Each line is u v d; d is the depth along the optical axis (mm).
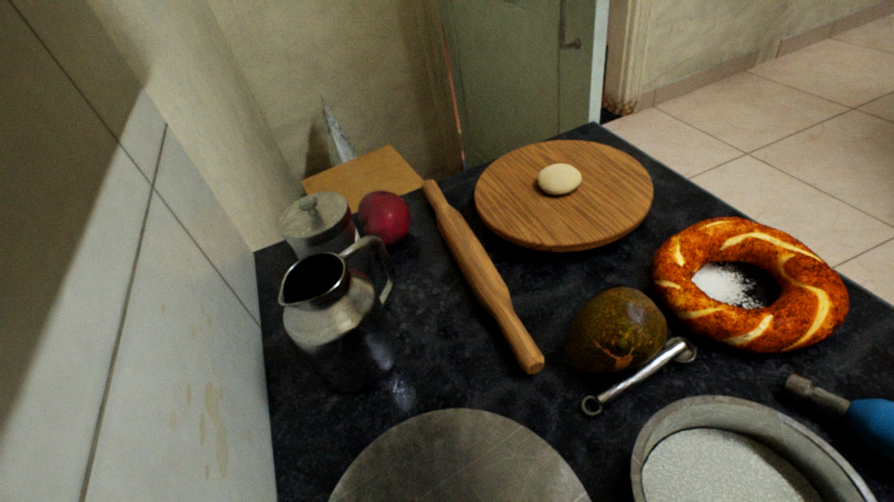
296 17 1486
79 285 247
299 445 426
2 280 198
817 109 2045
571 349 408
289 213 534
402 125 1869
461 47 1598
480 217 581
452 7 1550
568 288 504
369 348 422
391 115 1824
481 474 315
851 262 1424
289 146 1744
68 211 264
